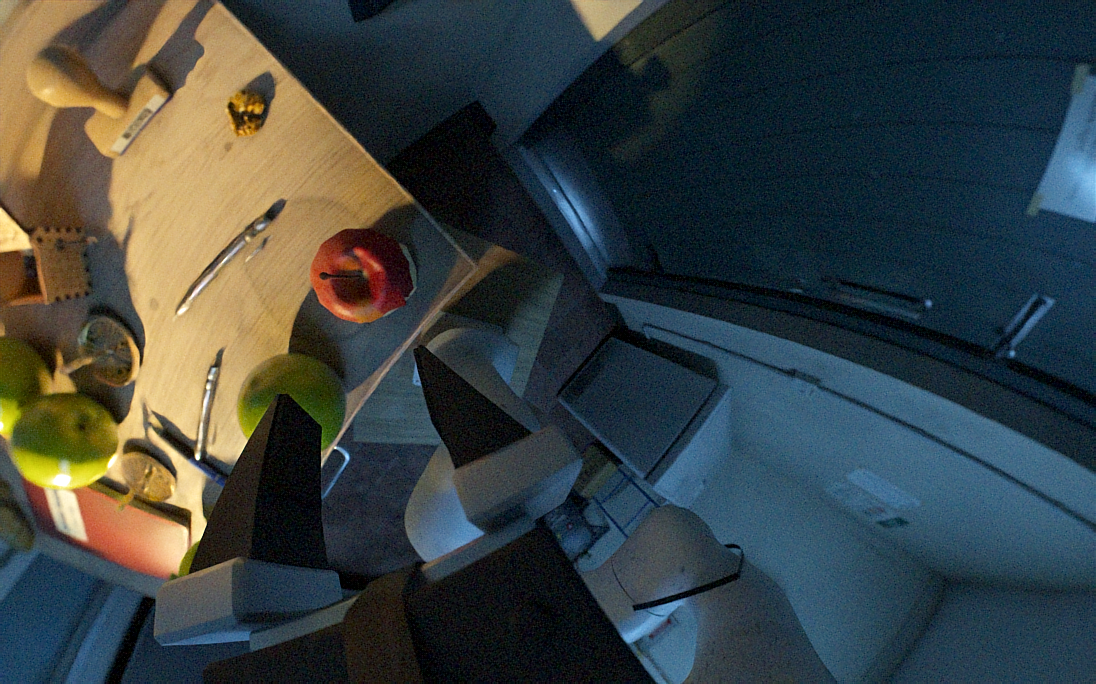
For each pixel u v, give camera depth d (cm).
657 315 111.6
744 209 53.7
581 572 21.5
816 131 26.5
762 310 71.4
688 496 130.8
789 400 79.2
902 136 15.2
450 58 33.2
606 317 151.5
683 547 15.9
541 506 5.3
